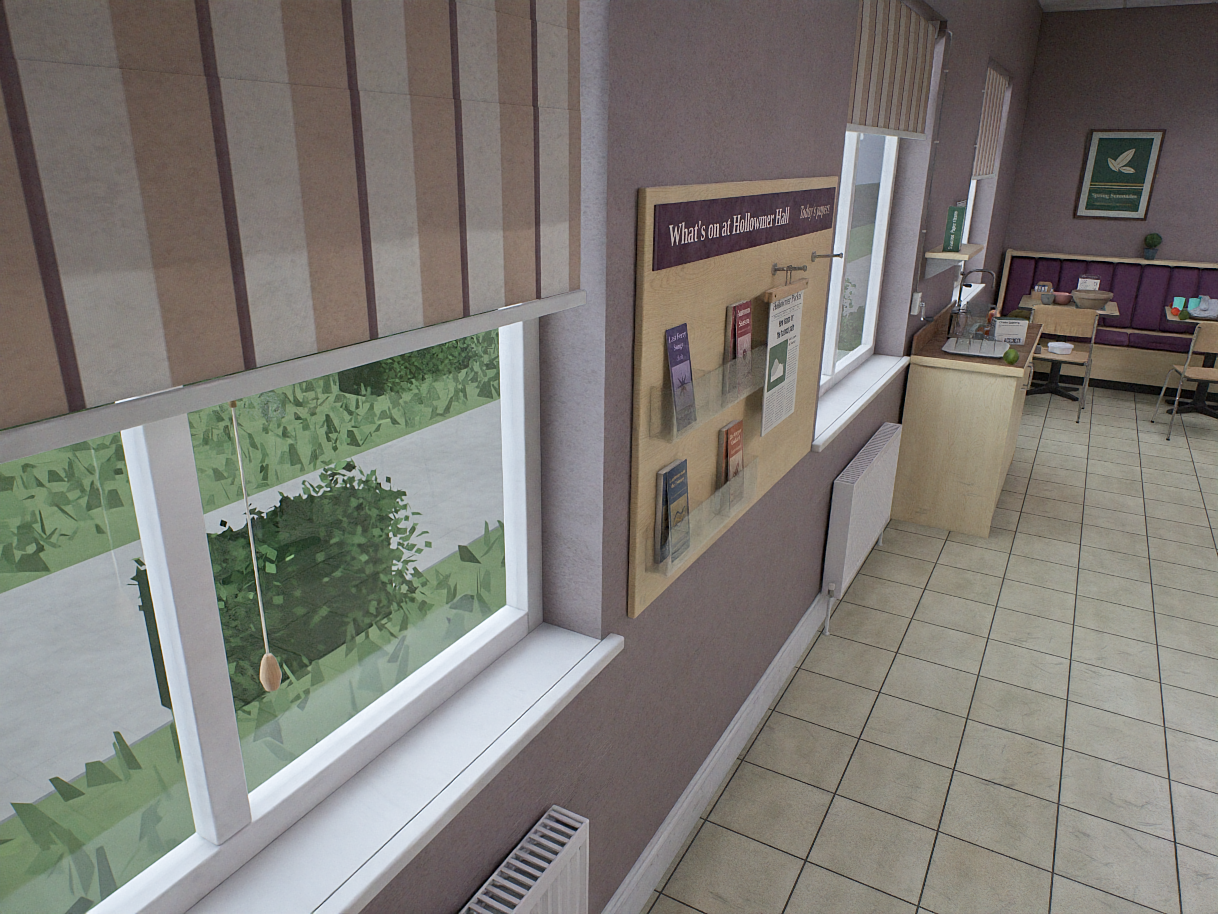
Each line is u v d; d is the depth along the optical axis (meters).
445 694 1.522
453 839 1.371
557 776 1.662
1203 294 7.002
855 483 3.264
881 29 2.887
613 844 1.985
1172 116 6.883
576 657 1.665
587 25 1.362
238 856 1.160
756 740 2.820
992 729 2.893
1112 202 7.238
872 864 2.334
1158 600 3.759
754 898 2.222
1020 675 3.198
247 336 0.896
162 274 0.801
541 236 1.337
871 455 3.578
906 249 4.040
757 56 1.896
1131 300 7.255
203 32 0.796
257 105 0.857
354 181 0.985
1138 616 3.625
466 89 1.127
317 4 0.900
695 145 1.698
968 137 4.794
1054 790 2.618
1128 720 2.951
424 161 1.080
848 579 3.495
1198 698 3.078
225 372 0.880
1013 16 5.551
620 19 1.370
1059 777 2.674
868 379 3.770
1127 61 6.924
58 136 0.701
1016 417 4.734
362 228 1.009
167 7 0.762
